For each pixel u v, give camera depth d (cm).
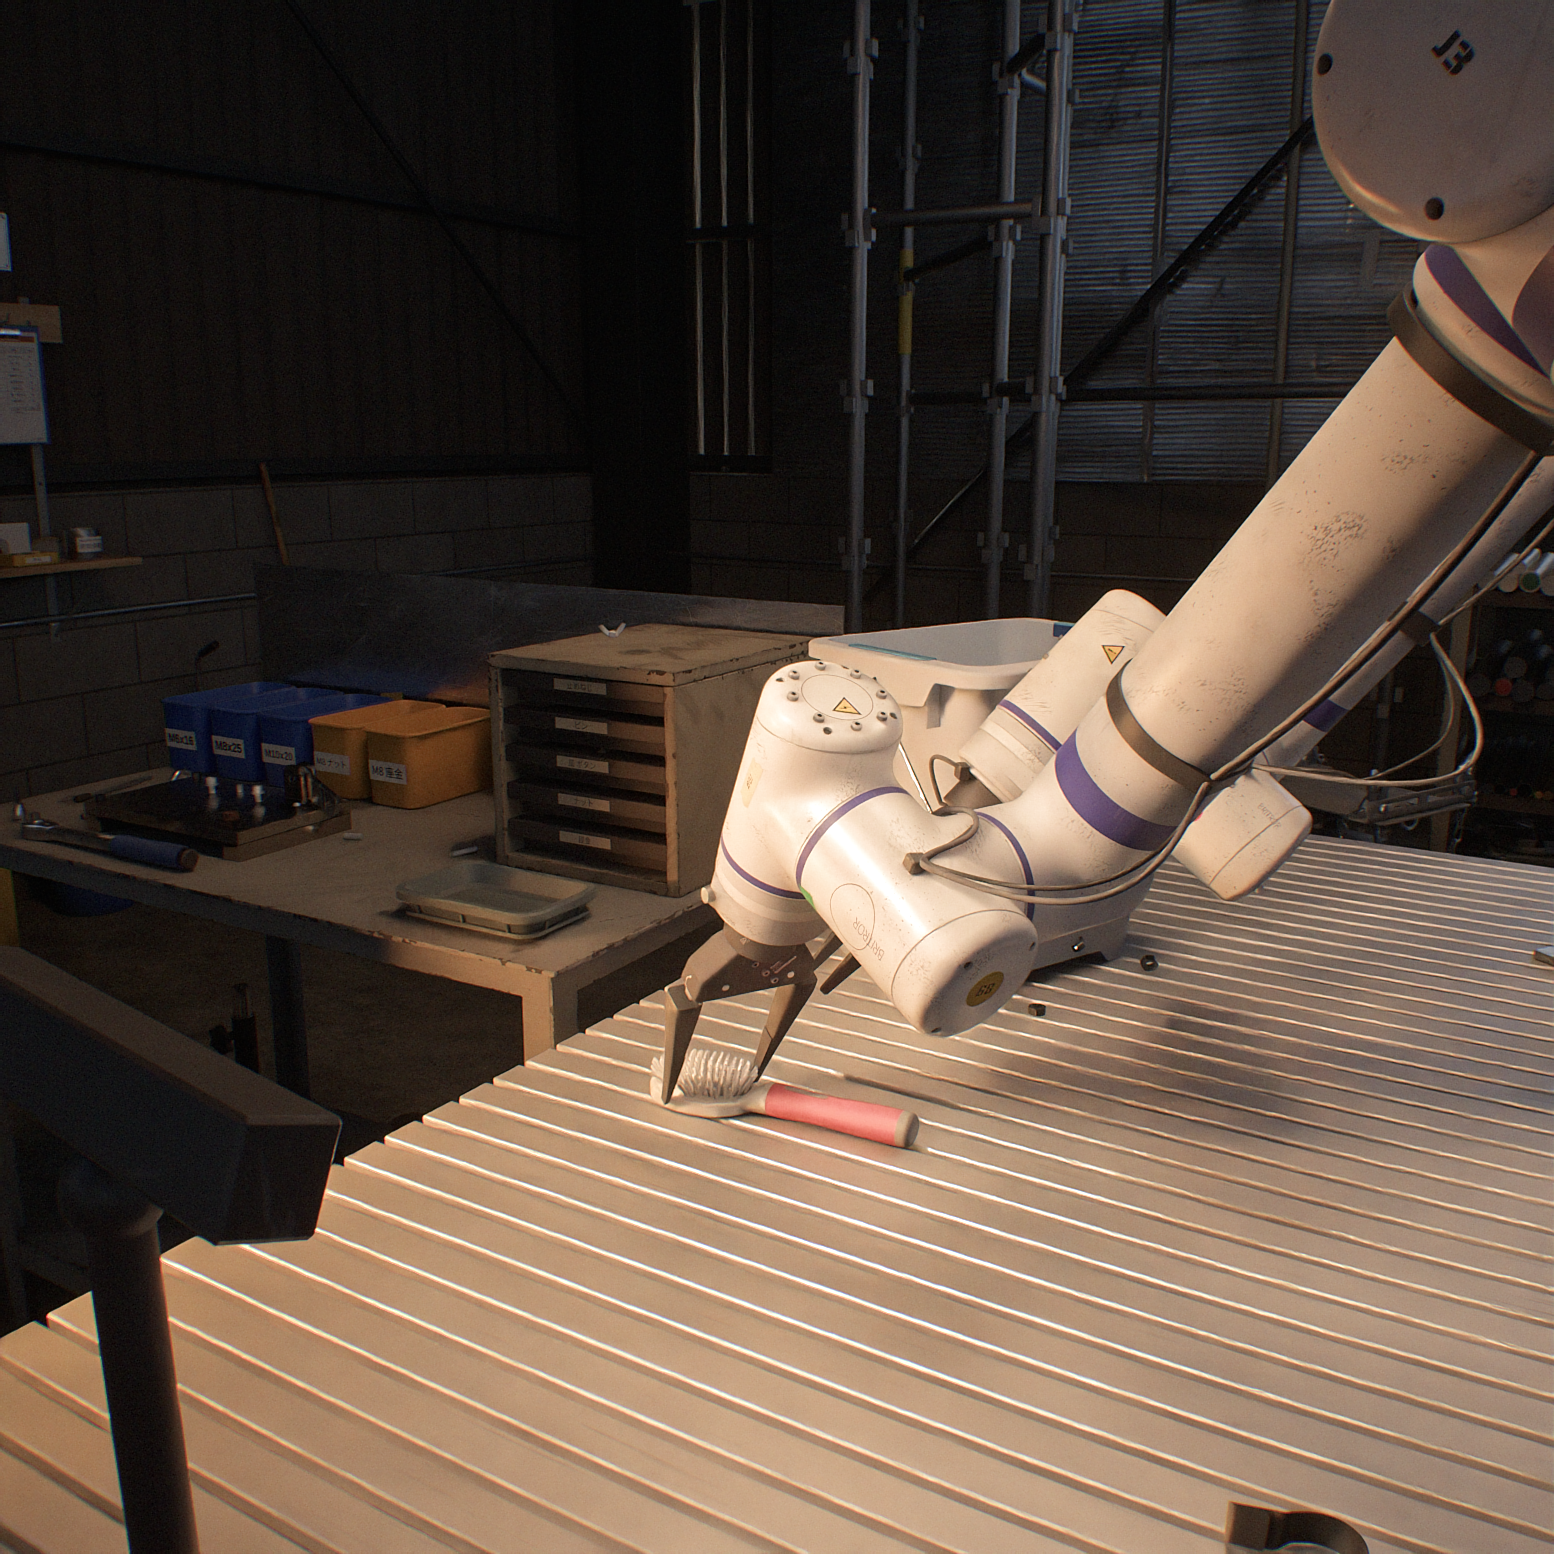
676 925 172.5
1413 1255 100.8
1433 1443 81.4
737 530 659.8
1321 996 146.8
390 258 551.0
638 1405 84.9
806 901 103.2
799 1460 80.4
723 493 659.6
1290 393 437.4
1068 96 442.0
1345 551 79.4
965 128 572.3
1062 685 118.1
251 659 504.1
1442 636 522.8
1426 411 74.3
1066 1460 80.4
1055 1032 137.2
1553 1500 76.7
